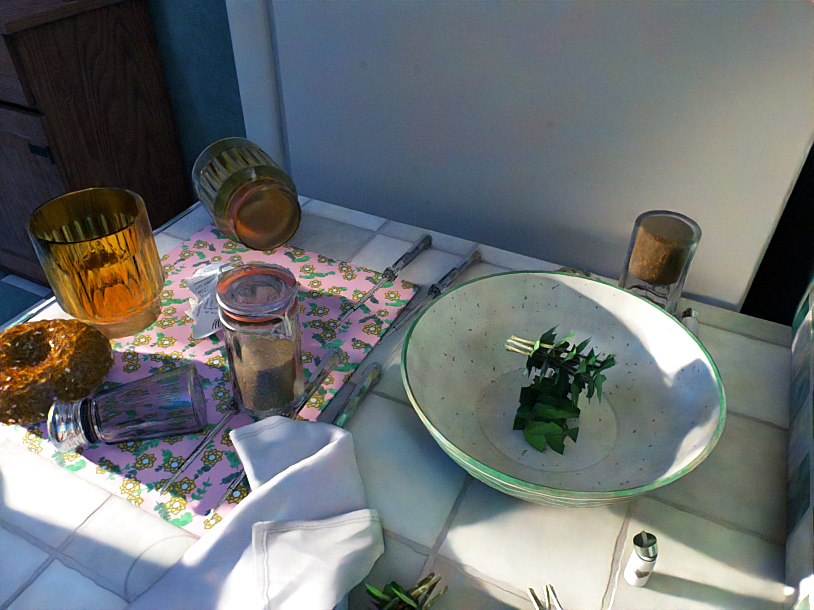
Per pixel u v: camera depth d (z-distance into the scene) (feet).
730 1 1.557
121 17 5.171
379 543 1.223
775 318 2.277
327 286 1.904
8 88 4.747
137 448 1.427
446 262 2.027
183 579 1.153
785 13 1.521
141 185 5.863
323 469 1.320
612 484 1.296
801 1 1.495
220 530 1.220
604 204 2.002
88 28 4.935
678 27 1.637
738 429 1.502
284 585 1.112
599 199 2.000
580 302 1.647
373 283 1.918
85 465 1.390
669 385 1.478
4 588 1.185
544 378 1.491
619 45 1.724
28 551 1.243
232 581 1.157
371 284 1.914
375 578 1.207
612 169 1.927
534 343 1.446
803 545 1.165
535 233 2.174
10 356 1.497
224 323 1.314
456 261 2.032
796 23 1.523
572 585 1.200
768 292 2.571
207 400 1.542
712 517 1.317
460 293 1.601
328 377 1.607
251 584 1.147
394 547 1.257
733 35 1.594
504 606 1.168
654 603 1.175
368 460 1.421
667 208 1.919
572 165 1.977
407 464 1.414
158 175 6.016
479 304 1.637
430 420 1.346
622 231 2.027
